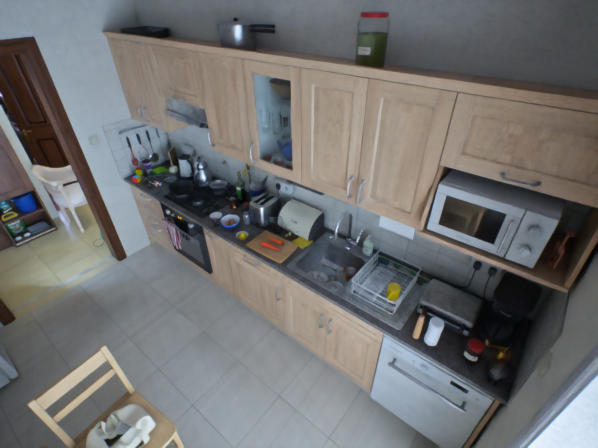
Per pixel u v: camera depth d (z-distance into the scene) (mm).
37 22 2485
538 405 1110
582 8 1238
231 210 2919
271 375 2639
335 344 2382
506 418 1473
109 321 3087
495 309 1722
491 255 1506
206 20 2476
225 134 2423
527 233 1358
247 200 3046
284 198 2859
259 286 2697
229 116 2299
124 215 3595
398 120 1541
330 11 1849
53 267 3687
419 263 2265
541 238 1333
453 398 1827
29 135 4437
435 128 1450
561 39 1313
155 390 2558
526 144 1264
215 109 2361
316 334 2489
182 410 2436
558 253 1509
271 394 2519
